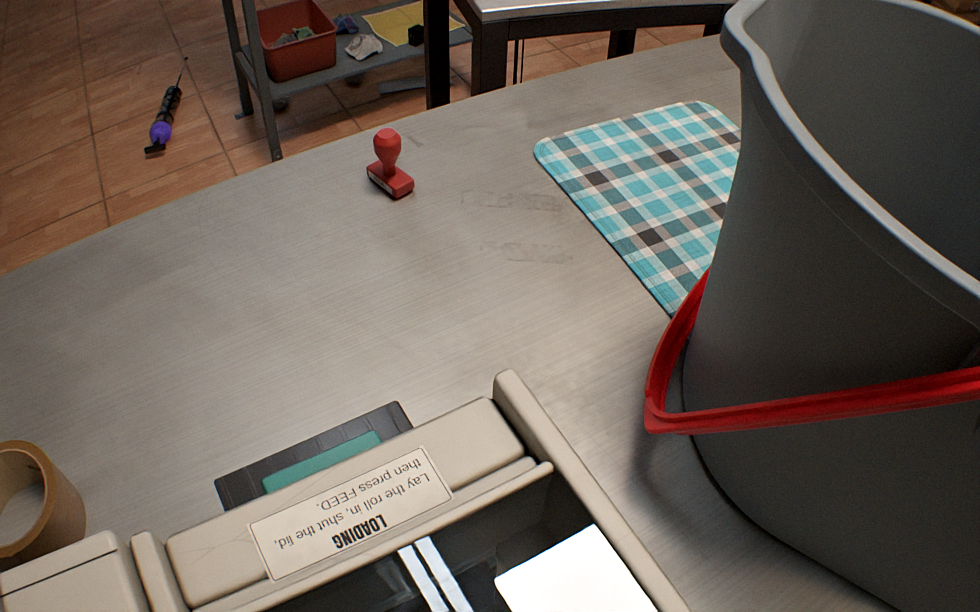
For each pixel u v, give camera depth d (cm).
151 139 204.4
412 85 227.5
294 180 65.8
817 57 41.2
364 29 206.0
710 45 84.9
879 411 28.2
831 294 29.5
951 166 45.2
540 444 30.4
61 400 49.4
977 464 27.7
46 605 23.0
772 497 40.8
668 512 45.2
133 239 60.8
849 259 27.6
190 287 57.1
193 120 216.7
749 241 35.3
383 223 62.1
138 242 60.5
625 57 81.5
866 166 48.8
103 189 195.2
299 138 209.0
